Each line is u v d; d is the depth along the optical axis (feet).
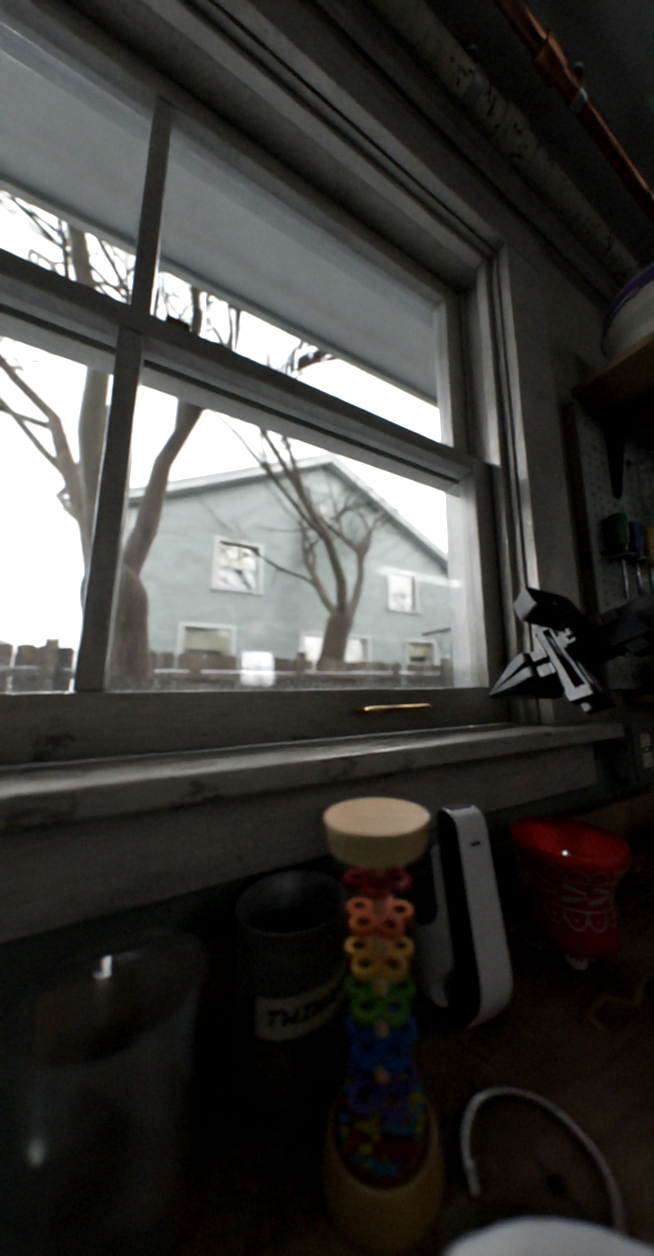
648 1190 0.526
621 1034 0.761
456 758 1.117
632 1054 0.720
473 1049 0.732
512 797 1.368
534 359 1.954
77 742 0.880
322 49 1.453
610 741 1.856
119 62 1.346
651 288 1.870
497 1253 0.382
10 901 0.663
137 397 1.094
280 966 0.660
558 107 1.893
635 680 1.957
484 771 1.315
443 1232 0.487
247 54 1.390
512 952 0.996
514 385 1.868
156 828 0.792
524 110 1.903
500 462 1.836
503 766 1.369
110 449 1.021
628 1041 0.746
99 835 0.741
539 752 1.488
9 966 0.688
